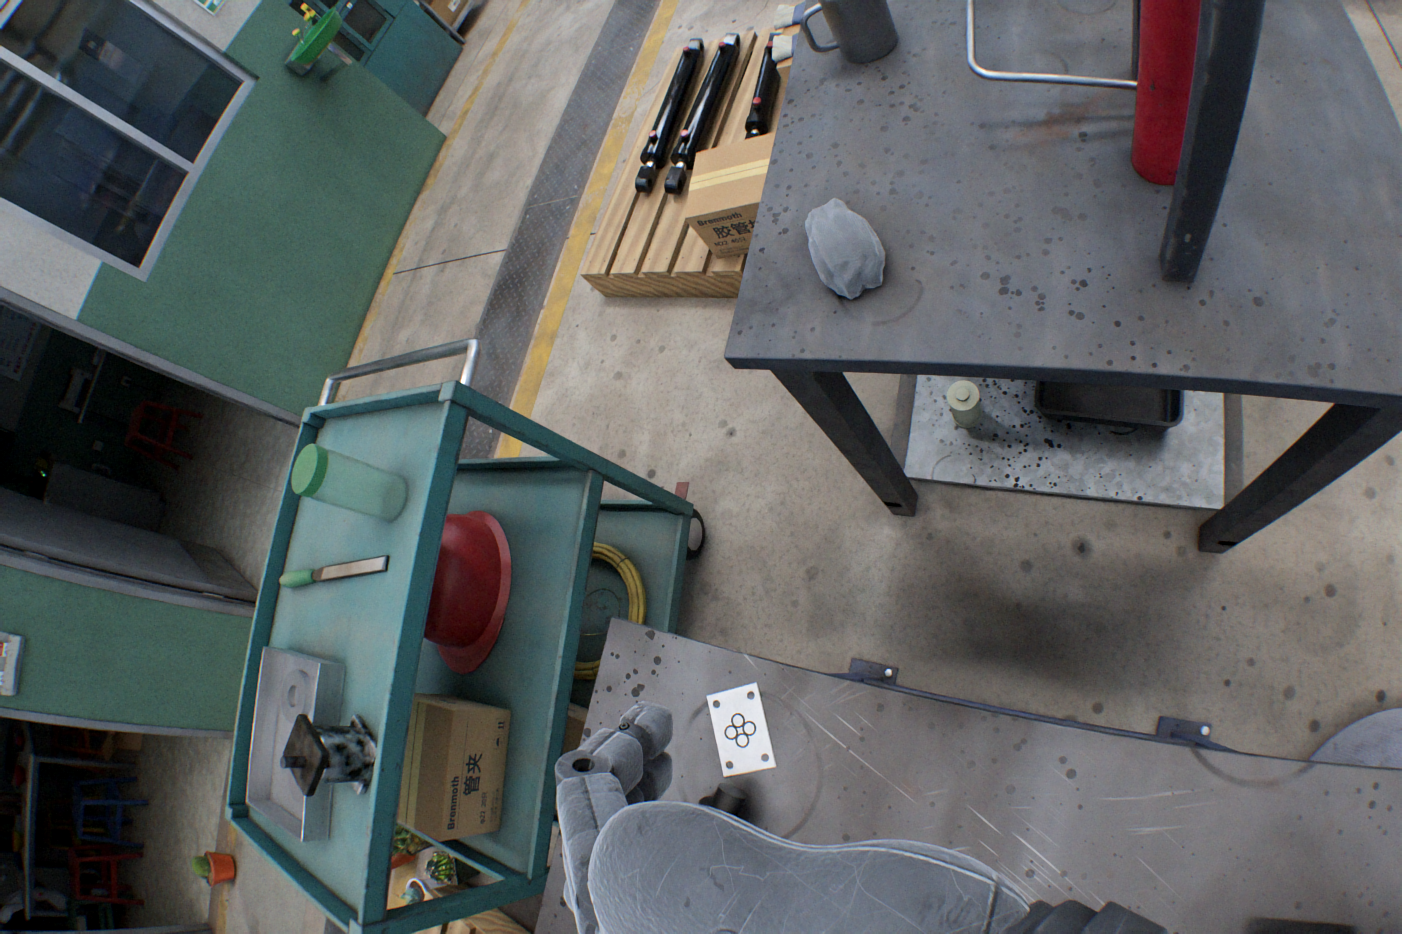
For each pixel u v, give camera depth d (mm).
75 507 3238
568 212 2205
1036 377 495
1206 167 313
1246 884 253
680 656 509
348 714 776
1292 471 559
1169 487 908
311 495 732
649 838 111
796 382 712
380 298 2783
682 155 1682
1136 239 458
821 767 423
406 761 938
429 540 763
